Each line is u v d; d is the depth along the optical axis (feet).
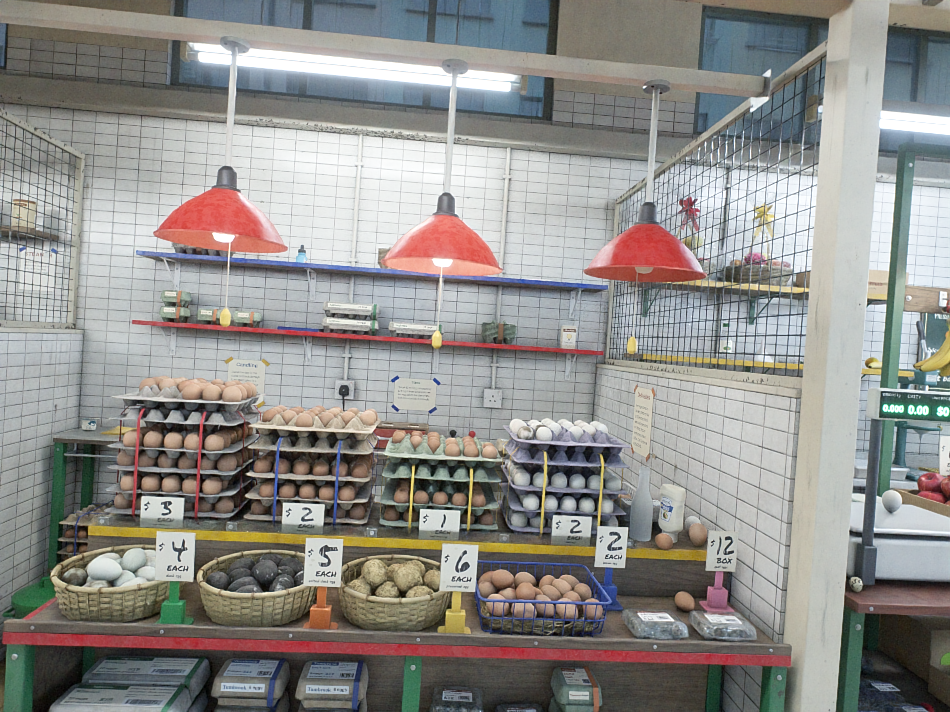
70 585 3.958
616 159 9.701
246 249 5.390
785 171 9.806
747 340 9.915
